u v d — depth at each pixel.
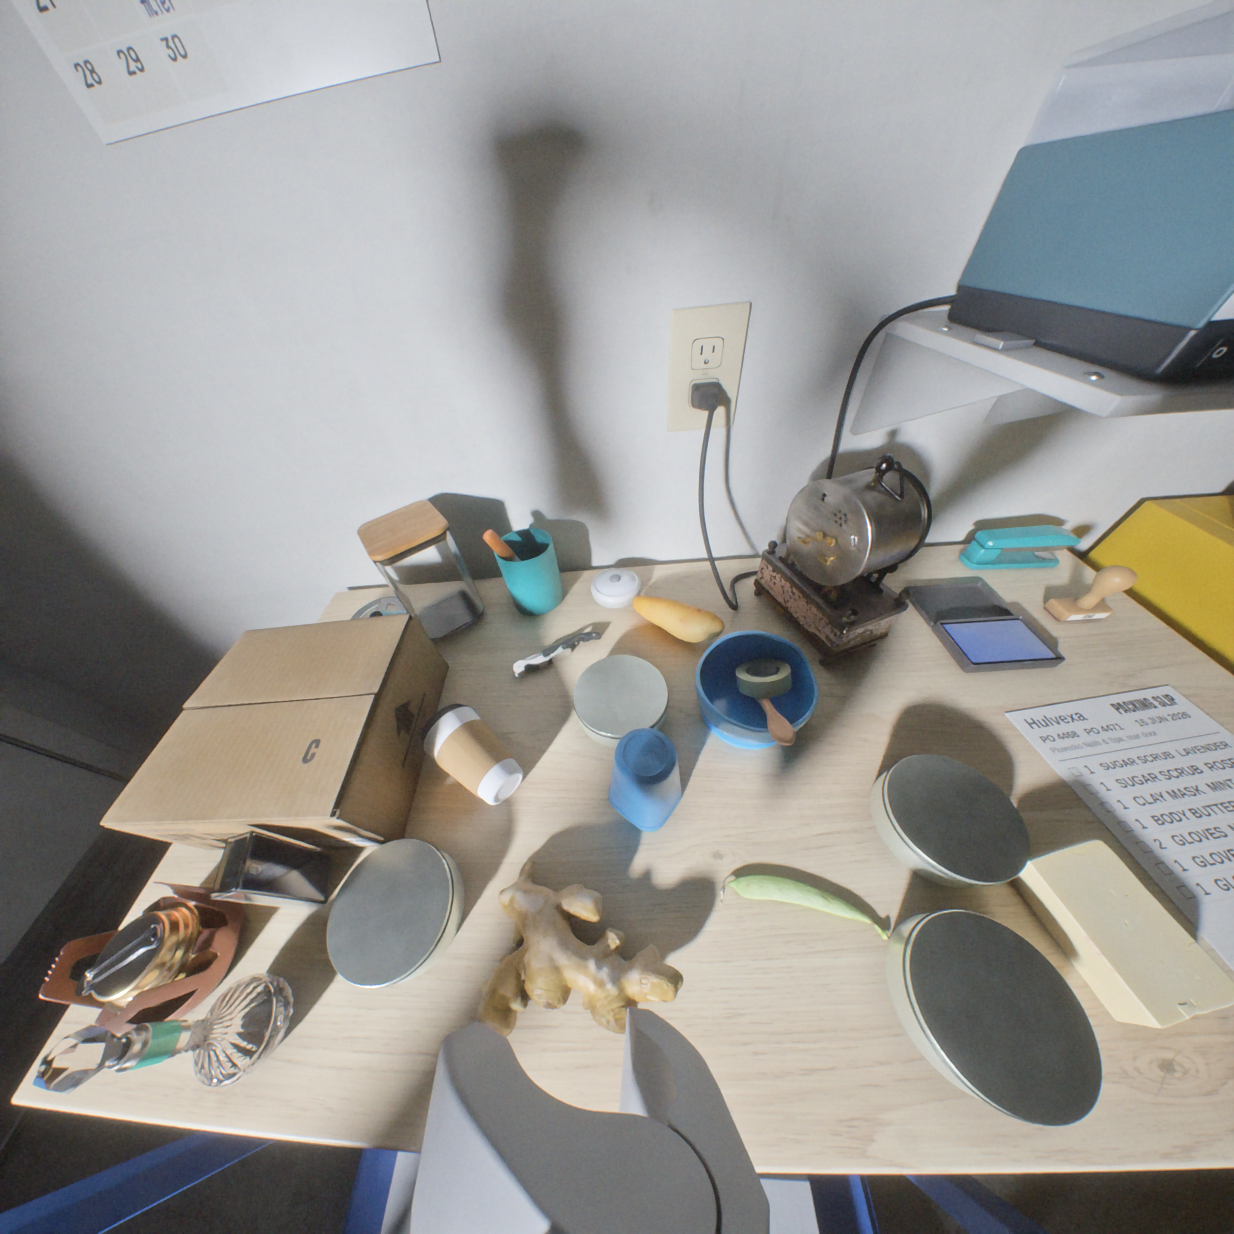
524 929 0.280
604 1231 0.084
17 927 0.822
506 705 0.452
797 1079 0.232
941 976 0.234
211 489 0.512
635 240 0.328
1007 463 0.482
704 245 0.330
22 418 0.432
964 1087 0.212
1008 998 0.223
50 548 0.587
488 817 0.367
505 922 0.307
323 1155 0.737
